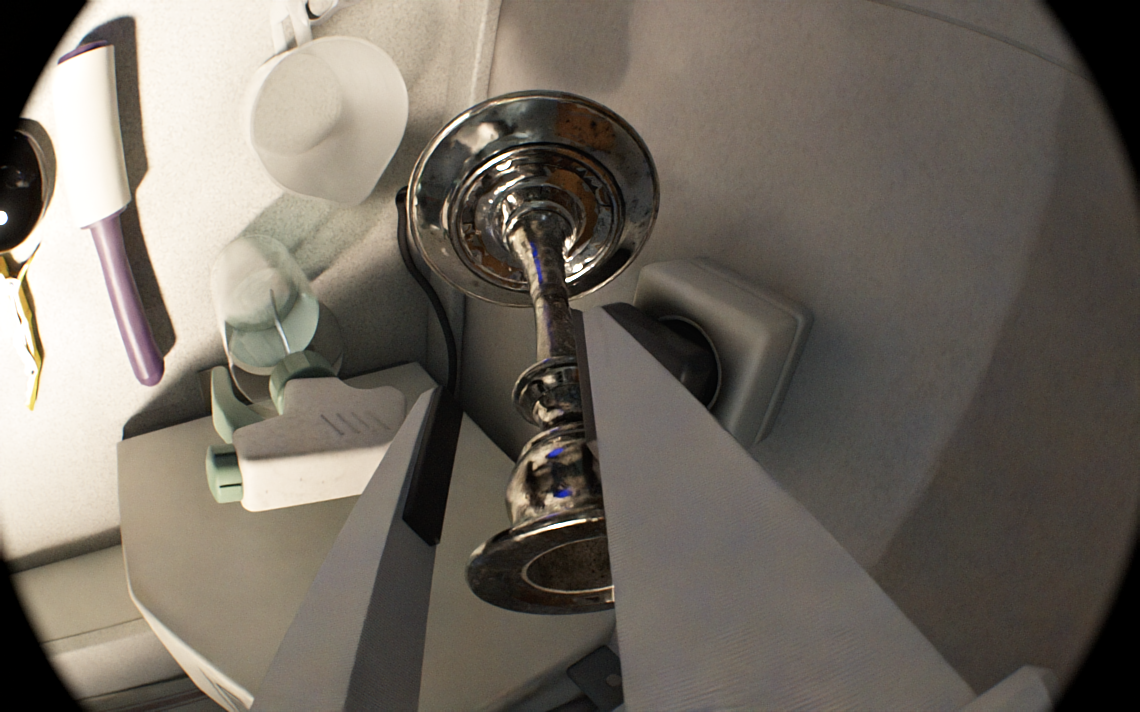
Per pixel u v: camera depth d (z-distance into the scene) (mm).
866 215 184
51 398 246
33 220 185
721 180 233
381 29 305
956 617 174
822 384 217
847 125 179
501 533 72
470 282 173
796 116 195
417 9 313
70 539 285
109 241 224
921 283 173
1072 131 105
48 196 196
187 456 300
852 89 172
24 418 230
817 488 228
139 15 186
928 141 155
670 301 215
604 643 266
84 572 283
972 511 167
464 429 387
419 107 358
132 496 255
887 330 188
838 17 164
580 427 92
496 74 339
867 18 155
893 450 195
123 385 291
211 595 220
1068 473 130
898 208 173
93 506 297
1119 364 109
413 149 373
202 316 320
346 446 194
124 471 269
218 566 237
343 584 60
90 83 164
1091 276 114
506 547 72
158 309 292
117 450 283
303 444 184
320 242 360
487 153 139
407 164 376
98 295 253
